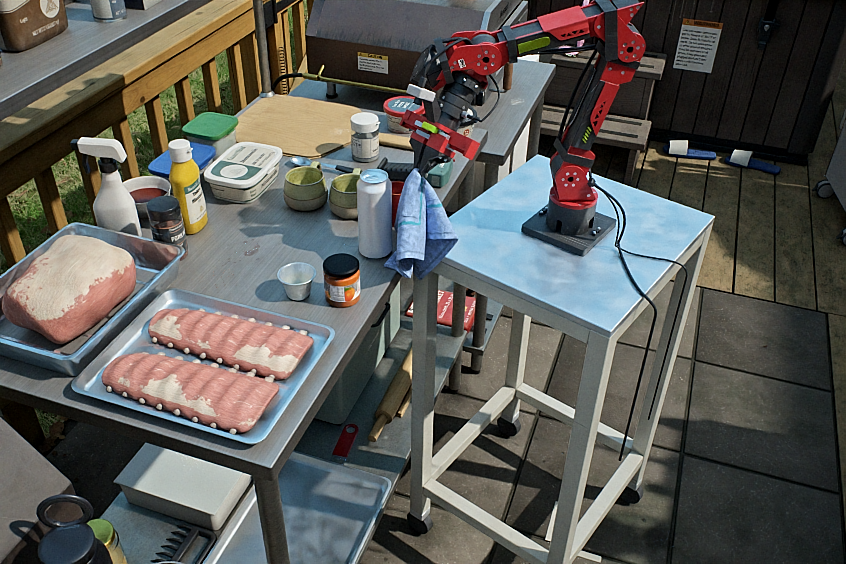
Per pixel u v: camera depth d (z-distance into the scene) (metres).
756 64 3.584
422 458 1.935
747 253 3.195
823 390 2.591
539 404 2.244
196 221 1.627
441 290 2.713
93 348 1.313
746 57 3.582
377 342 2.227
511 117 2.280
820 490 2.270
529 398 2.259
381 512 1.898
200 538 1.831
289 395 1.248
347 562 1.786
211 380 1.258
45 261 1.371
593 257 1.553
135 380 1.262
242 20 2.844
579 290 1.469
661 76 3.524
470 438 2.140
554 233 1.591
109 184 1.533
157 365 1.280
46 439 2.370
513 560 2.070
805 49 3.481
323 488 1.947
